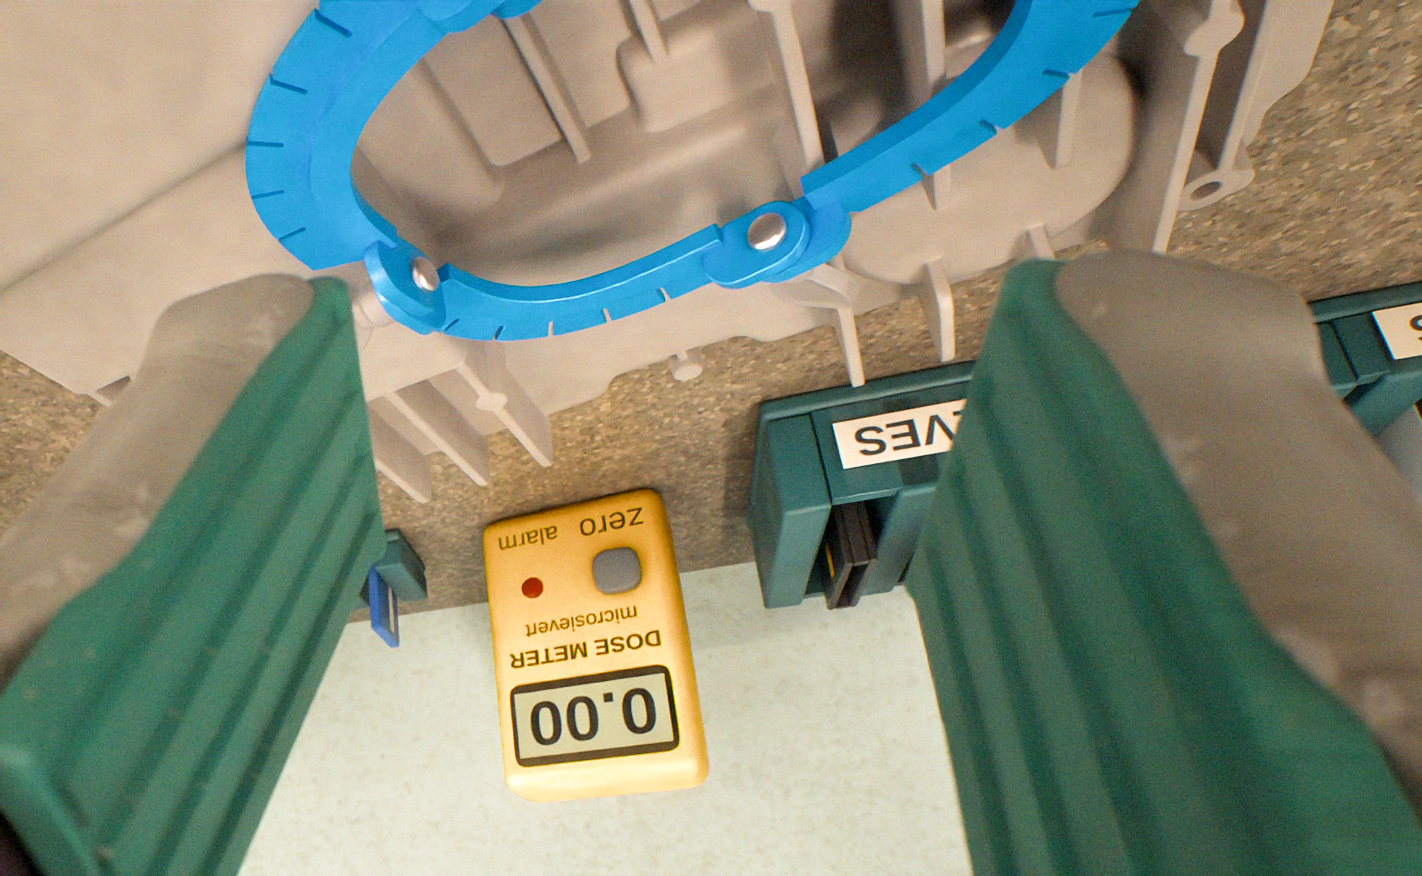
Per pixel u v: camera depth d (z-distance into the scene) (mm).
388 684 397
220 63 105
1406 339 184
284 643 60
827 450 232
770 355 224
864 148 116
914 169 118
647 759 264
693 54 130
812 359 225
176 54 103
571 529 294
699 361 201
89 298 152
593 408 248
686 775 261
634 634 275
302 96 106
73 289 150
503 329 153
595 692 276
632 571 278
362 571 74
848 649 326
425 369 171
